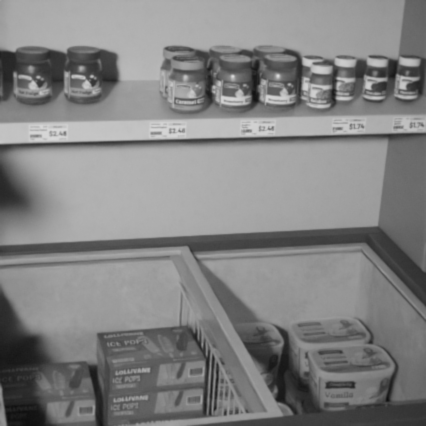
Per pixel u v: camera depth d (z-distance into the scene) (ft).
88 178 7.641
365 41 7.807
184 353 7.059
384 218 8.268
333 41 7.742
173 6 7.343
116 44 7.337
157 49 7.425
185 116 6.726
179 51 6.866
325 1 7.614
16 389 6.904
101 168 7.639
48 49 6.706
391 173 8.108
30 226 7.661
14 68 6.671
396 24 7.821
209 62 6.997
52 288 7.092
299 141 7.965
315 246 8.091
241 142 7.846
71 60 6.710
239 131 6.741
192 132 6.662
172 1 7.328
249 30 7.547
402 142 7.897
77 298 7.728
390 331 7.761
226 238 7.958
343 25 7.717
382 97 7.214
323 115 6.926
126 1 7.247
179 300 7.871
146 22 7.335
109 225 7.817
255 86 7.087
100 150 7.588
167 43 7.428
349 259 8.198
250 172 7.954
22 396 6.832
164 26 7.378
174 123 6.604
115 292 7.789
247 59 6.772
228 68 6.702
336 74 7.116
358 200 8.280
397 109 7.160
